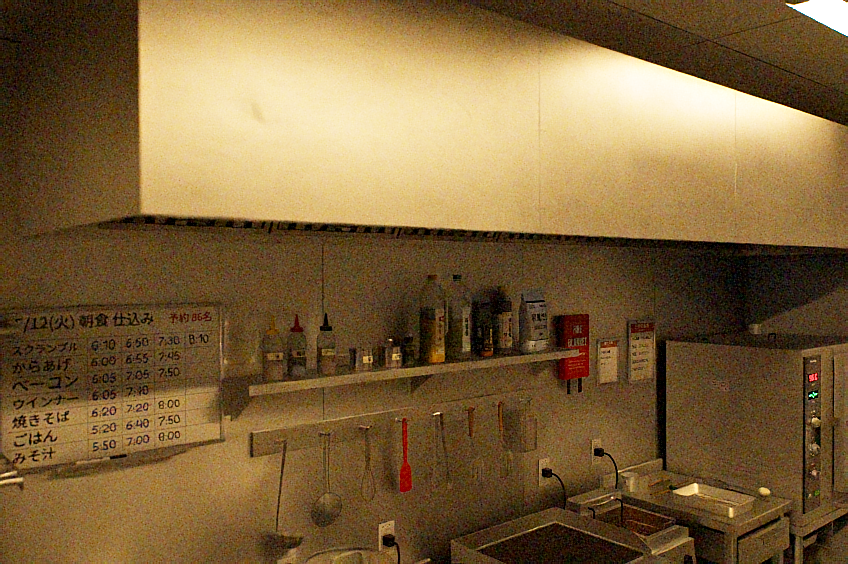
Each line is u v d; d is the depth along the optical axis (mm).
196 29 1202
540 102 1749
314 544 2447
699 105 2218
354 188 1406
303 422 2416
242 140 1256
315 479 2447
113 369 2017
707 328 4080
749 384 3414
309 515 2433
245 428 2282
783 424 3294
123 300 2041
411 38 1494
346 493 2528
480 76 1621
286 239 2365
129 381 2045
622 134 1965
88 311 1974
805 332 4073
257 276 2304
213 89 1221
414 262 2716
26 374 1879
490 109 1642
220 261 2225
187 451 2163
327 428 2456
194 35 1200
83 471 1977
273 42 1292
